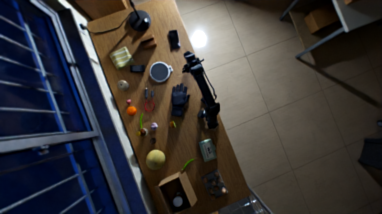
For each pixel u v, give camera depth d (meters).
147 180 1.393
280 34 2.360
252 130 2.271
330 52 2.385
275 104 2.306
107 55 1.428
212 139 1.438
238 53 2.315
